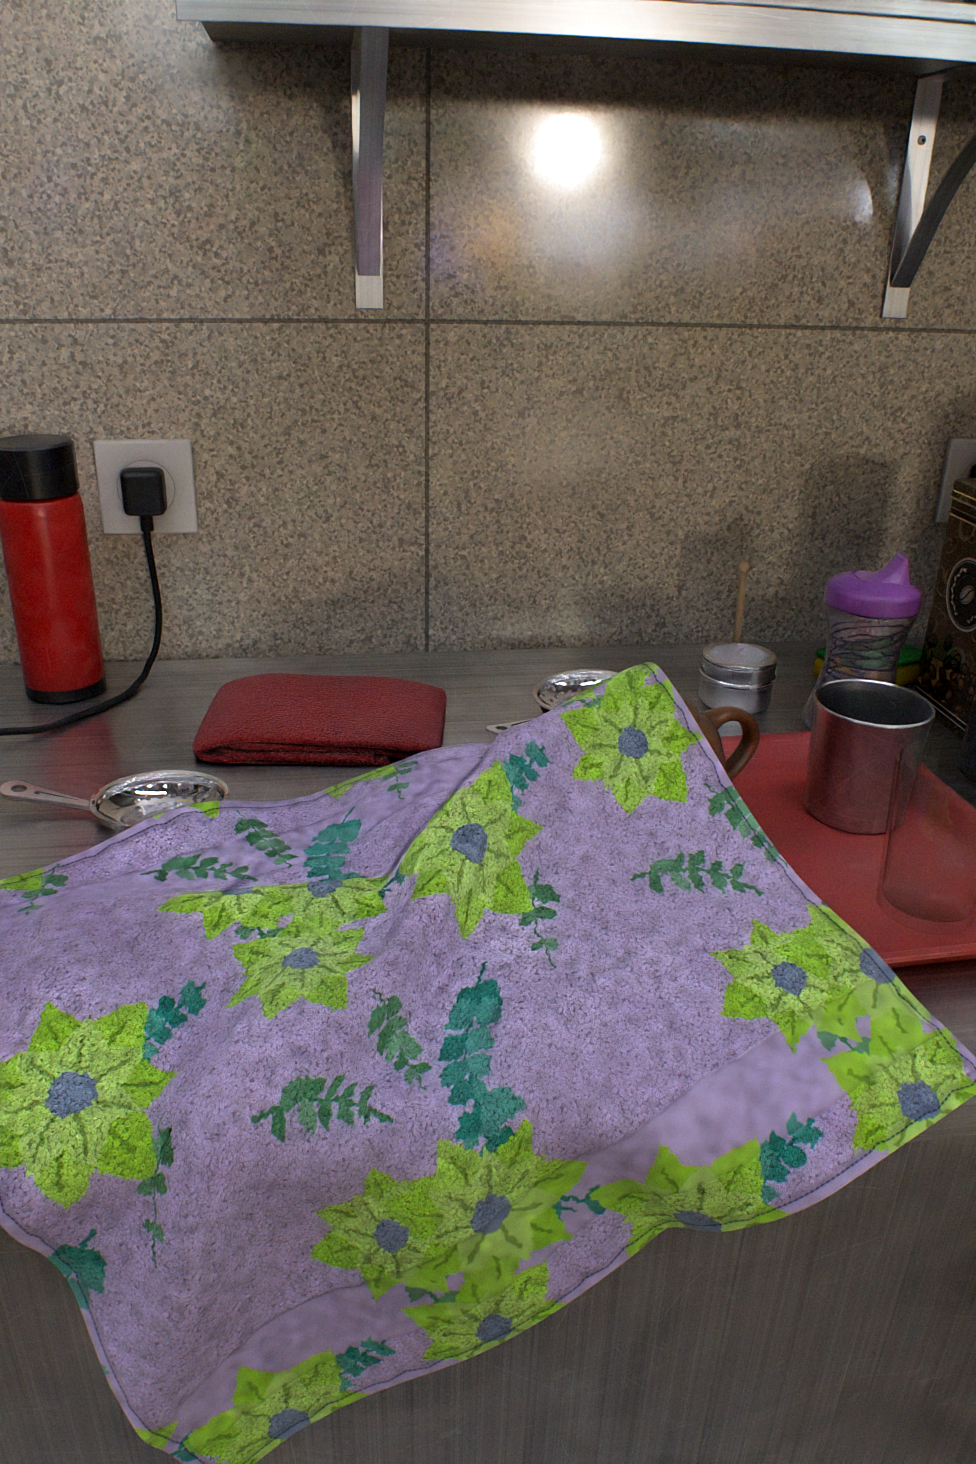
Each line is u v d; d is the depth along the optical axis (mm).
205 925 572
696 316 953
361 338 922
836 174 917
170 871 670
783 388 991
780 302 957
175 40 810
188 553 981
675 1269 613
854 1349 710
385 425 956
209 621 1010
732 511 1035
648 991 544
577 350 951
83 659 902
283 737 812
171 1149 469
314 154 857
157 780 763
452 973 555
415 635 1045
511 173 883
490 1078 503
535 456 987
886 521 1061
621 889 599
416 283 910
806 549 1062
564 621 1060
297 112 843
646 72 864
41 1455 611
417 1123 487
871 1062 524
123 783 752
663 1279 615
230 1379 528
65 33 798
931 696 919
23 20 790
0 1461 608
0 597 973
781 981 554
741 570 950
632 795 632
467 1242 503
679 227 919
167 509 951
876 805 718
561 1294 530
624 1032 527
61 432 921
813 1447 716
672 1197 510
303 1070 487
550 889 599
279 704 859
